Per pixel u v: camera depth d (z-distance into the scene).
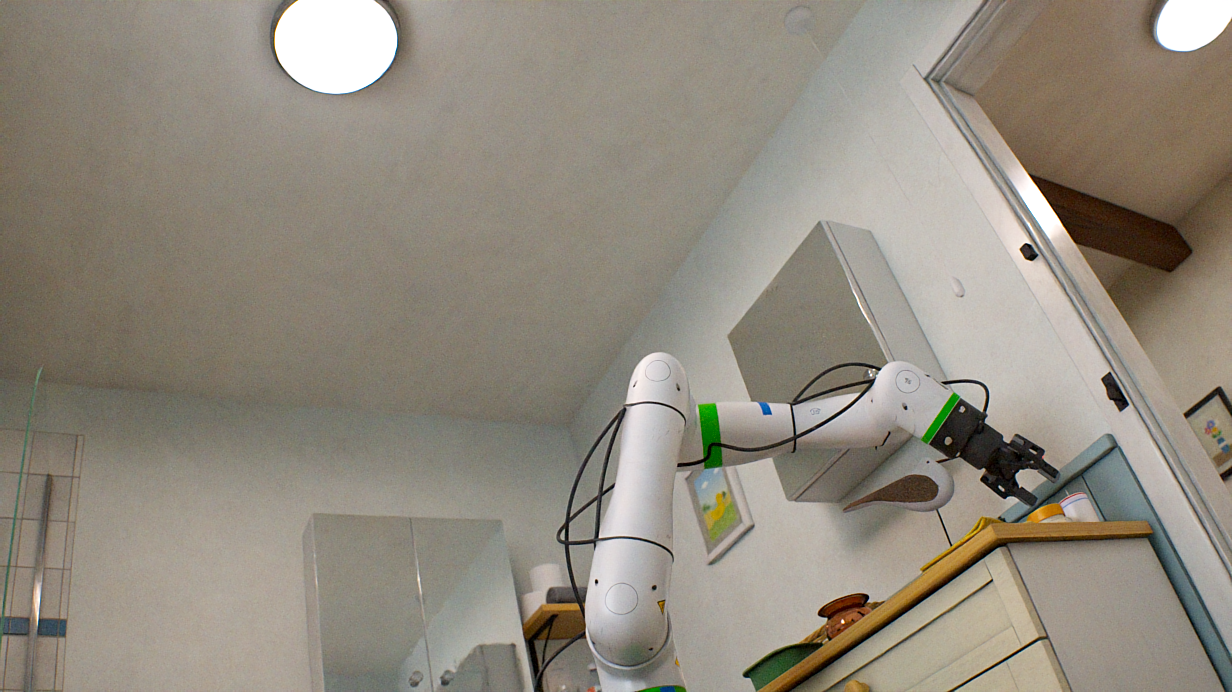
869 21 2.326
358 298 2.815
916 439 2.065
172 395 2.961
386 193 2.515
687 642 2.776
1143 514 1.542
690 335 2.941
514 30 2.201
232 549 2.735
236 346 2.856
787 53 2.432
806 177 2.505
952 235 2.027
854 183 2.331
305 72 2.072
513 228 2.731
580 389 3.457
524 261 2.852
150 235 2.426
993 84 2.672
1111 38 2.610
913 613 1.452
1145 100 2.859
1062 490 1.699
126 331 2.688
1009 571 1.298
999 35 2.053
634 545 1.417
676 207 2.811
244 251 2.556
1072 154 3.002
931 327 2.059
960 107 2.069
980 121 2.100
